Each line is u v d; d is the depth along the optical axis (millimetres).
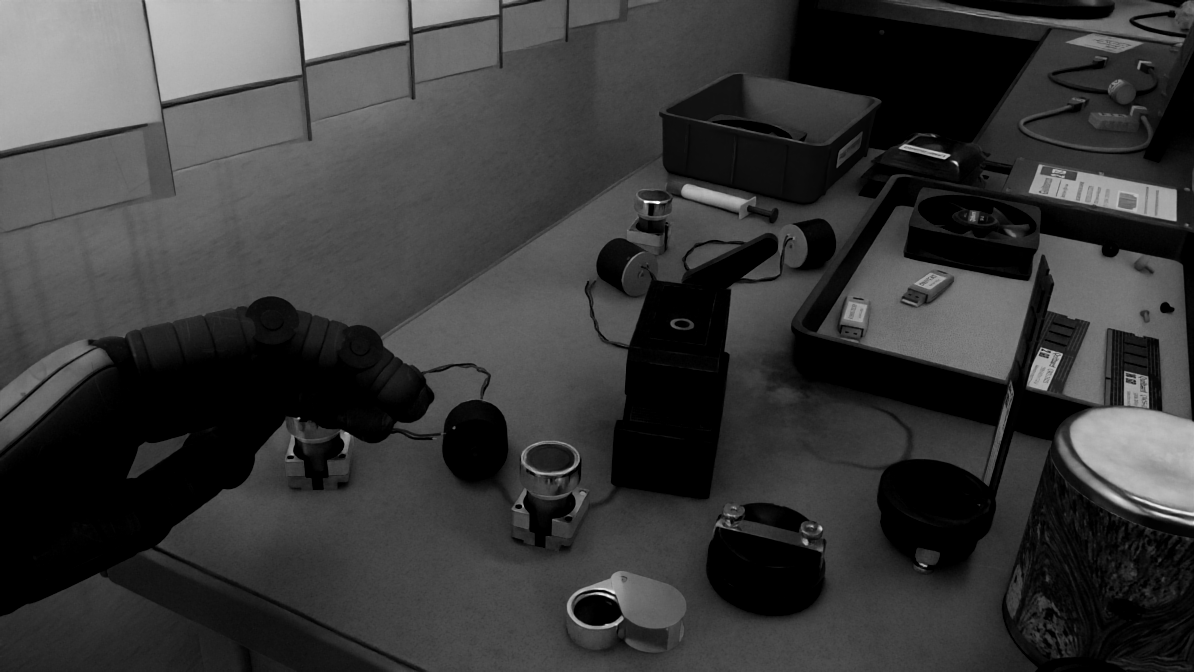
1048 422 573
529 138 1095
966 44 1697
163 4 567
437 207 973
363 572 460
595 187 1270
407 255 949
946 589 470
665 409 542
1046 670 385
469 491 514
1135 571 388
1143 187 886
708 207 862
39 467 337
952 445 573
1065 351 653
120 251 663
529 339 651
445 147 960
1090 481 392
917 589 469
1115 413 432
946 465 497
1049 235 828
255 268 776
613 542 486
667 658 425
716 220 839
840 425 584
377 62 720
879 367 601
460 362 622
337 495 506
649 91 1342
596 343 651
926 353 646
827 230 758
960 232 781
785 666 425
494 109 1019
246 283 772
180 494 416
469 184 1012
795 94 1011
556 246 777
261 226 771
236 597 444
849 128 890
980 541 501
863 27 2295
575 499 485
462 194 1006
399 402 397
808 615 451
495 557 473
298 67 644
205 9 588
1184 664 406
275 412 437
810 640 438
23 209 518
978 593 469
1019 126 1103
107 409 348
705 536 494
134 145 550
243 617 447
